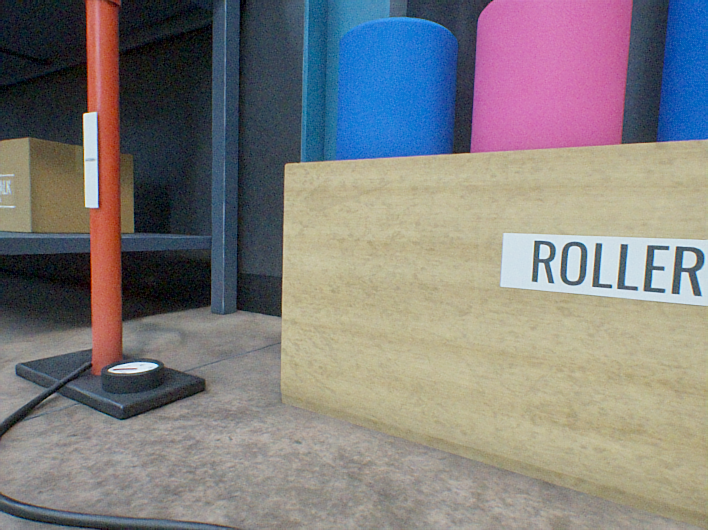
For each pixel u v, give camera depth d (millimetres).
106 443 454
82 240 853
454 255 445
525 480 412
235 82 1085
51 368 620
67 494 368
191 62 1226
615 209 371
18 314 1037
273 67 1078
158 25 1194
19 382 613
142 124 1353
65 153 1004
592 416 389
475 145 484
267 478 401
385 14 918
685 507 358
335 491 385
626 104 710
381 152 514
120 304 613
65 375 595
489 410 436
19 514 336
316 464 428
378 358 497
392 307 484
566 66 413
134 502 361
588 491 394
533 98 425
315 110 1065
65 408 534
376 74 510
